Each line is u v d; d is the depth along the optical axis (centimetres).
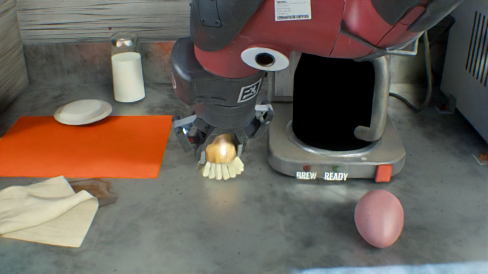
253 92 56.2
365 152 72.1
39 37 102.3
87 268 55.5
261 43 47.1
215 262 56.8
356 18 43.6
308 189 70.2
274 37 46.0
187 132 64.4
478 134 85.1
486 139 79.4
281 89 86.3
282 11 44.1
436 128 87.1
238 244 59.7
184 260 57.1
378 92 62.9
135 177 72.6
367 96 68.6
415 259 56.9
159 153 78.9
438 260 56.6
